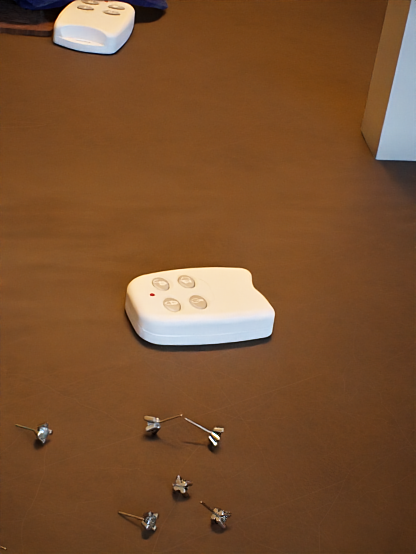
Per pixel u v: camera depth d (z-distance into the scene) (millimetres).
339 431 565
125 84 831
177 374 586
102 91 819
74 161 740
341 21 960
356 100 849
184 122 795
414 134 777
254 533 508
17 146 747
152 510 512
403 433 569
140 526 504
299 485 534
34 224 679
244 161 762
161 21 923
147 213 701
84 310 620
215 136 784
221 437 553
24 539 492
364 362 610
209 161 757
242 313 606
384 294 660
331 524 517
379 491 536
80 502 512
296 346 614
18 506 506
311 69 882
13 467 524
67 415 554
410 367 610
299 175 755
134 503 514
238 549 500
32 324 606
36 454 532
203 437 552
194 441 549
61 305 621
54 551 488
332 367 604
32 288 630
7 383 568
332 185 749
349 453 554
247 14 951
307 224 710
